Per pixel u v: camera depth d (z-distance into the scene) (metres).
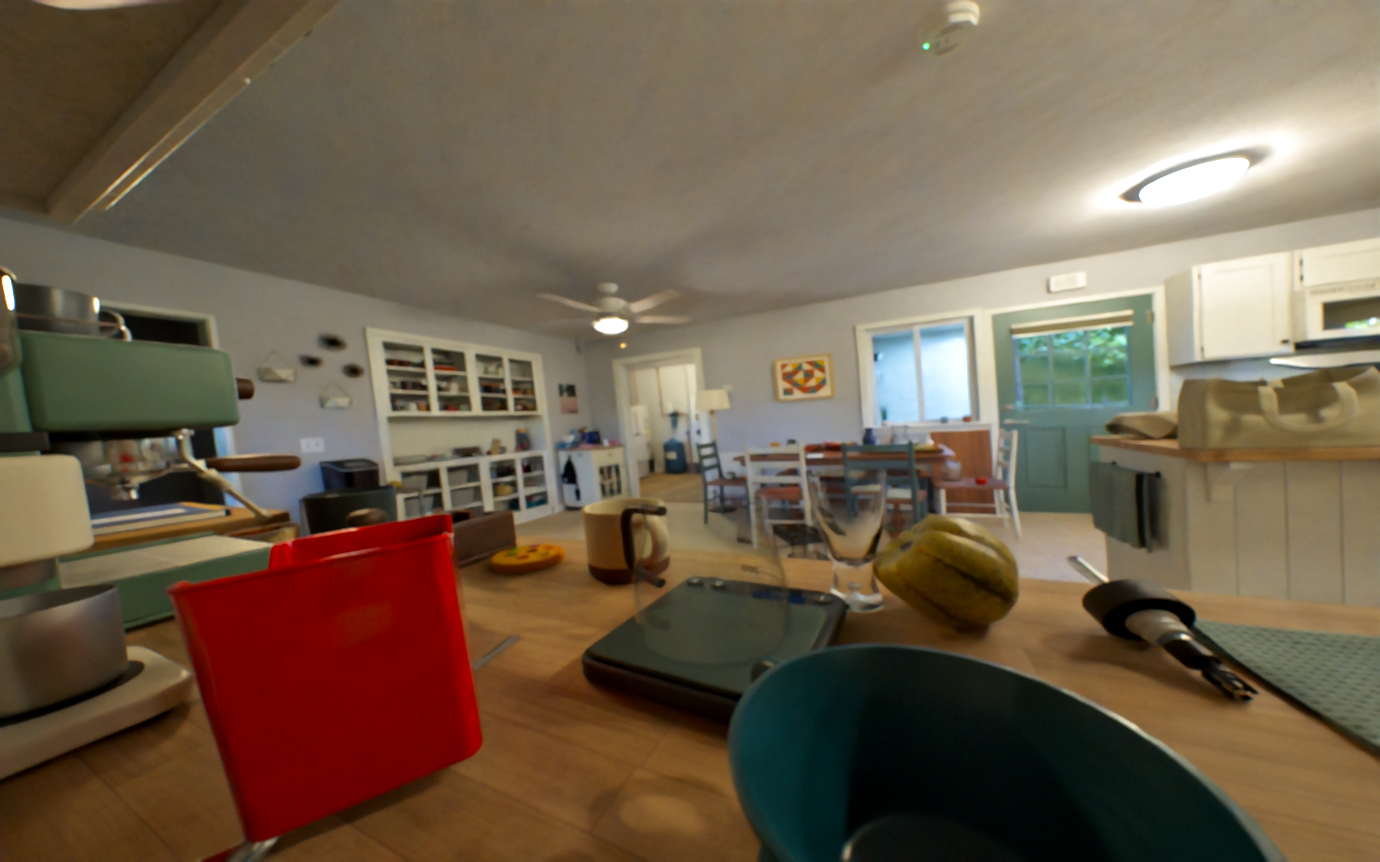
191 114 0.377
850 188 1.970
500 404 4.181
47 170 0.435
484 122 1.420
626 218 2.130
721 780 0.187
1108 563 1.813
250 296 2.496
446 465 3.492
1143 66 1.345
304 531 2.600
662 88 1.320
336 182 1.698
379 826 0.175
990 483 2.844
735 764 0.120
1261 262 2.536
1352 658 0.239
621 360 4.892
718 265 2.844
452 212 1.976
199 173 1.595
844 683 0.170
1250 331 2.585
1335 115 1.645
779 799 0.129
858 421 3.882
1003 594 0.280
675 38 1.152
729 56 1.219
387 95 1.286
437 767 0.186
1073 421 3.234
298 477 2.637
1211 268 2.625
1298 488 1.181
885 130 1.579
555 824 0.171
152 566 0.424
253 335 2.496
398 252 2.364
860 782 0.156
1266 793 0.167
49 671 0.238
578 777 0.193
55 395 0.346
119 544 0.539
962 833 0.145
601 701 0.246
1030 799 0.138
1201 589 1.283
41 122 0.373
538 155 1.605
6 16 0.283
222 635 0.159
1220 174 1.932
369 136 1.454
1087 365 3.176
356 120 1.378
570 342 4.937
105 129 0.385
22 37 0.297
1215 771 0.177
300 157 1.539
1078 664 0.255
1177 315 2.847
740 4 1.068
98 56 0.315
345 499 0.626
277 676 0.165
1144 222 2.549
